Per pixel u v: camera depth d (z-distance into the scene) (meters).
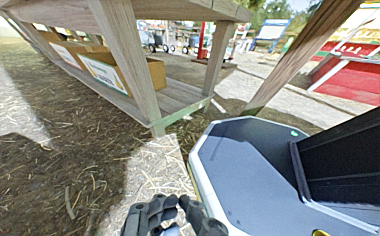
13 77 1.170
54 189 0.417
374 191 0.172
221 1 0.284
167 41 4.561
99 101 0.928
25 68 1.410
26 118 0.703
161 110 0.565
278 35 5.842
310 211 0.242
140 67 0.290
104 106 0.876
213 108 0.982
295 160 0.339
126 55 0.250
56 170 0.471
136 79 0.304
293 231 0.214
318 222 0.228
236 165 0.316
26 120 0.689
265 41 6.300
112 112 0.822
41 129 0.641
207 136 0.399
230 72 2.083
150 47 3.089
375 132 0.207
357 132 0.233
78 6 0.228
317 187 0.250
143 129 0.706
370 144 0.205
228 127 0.449
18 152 0.521
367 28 4.343
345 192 0.202
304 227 0.220
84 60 0.651
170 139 0.657
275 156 0.352
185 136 0.686
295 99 1.290
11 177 0.437
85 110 0.816
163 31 4.140
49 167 0.478
